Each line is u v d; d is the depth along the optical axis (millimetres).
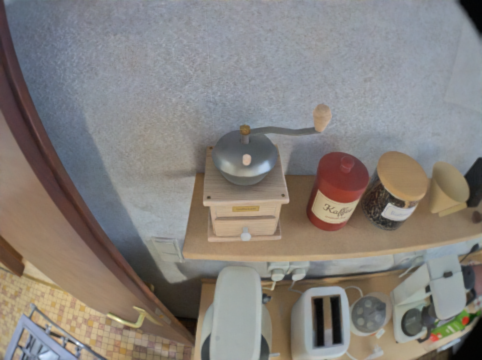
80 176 610
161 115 468
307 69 384
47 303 1664
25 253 876
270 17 327
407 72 352
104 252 452
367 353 717
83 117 475
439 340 650
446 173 435
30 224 456
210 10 326
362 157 506
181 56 383
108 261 467
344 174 389
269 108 445
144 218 721
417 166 403
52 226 396
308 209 469
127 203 675
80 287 878
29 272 1846
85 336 1518
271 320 873
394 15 284
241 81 411
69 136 513
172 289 1167
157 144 520
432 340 659
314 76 391
